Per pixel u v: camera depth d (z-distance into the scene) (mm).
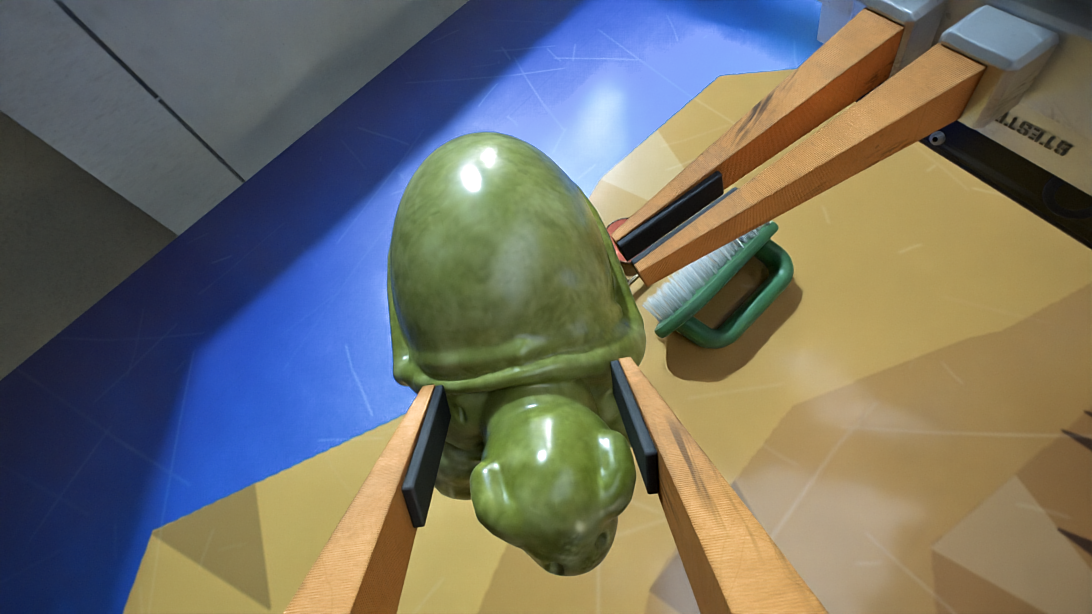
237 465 454
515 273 96
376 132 670
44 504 464
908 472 368
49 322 1001
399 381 120
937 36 117
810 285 457
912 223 474
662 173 554
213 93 694
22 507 466
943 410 386
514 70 693
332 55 804
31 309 966
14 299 937
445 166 107
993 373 394
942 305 429
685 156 562
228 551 416
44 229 920
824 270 463
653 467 76
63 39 549
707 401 418
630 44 682
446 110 671
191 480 454
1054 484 351
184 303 566
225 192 777
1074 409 372
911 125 106
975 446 370
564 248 102
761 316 449
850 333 429
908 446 377
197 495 445
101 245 1006
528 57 703
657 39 678
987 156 179
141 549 428
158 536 432
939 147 194
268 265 576
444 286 98
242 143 760
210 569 411
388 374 478
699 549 57
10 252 897
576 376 100
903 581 336
